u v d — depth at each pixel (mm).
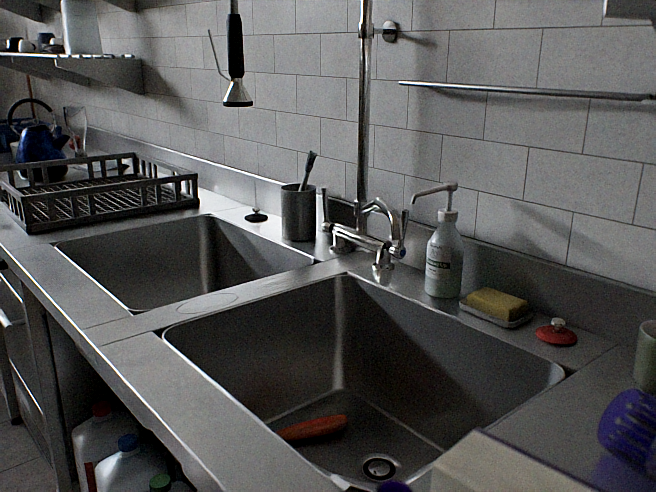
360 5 1287
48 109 2084
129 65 2208
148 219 1655
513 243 1109
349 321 1284
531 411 786
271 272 1509
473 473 562
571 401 809
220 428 747
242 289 1178
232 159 1857
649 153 887
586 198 979
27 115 3744
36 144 2077
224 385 1127
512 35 1021
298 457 695
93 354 961
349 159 1423
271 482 655
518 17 1006
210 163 1947
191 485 1712
